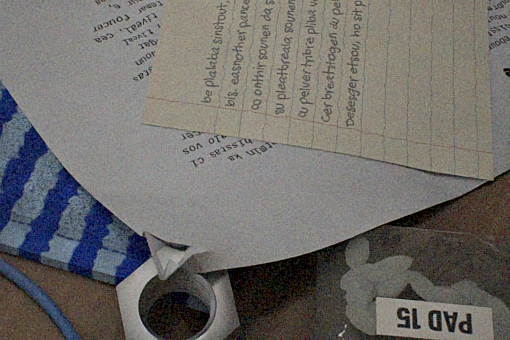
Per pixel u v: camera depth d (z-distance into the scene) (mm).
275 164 379
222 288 331
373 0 427
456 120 401
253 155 380
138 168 371
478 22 430
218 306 329
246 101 393
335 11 421
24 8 408
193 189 367
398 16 425
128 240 358
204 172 373
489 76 415
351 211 368
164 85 394
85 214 362
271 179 374
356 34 417
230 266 333
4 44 398
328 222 363
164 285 339
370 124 395
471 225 379
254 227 356
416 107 403
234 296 355
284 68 403
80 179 364
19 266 354
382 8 426
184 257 330
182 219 353
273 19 415
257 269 361
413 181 383
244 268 361
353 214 367
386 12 425
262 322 350
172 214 355
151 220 350
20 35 401
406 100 405
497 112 406
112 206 353
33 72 392
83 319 345
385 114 399
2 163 370
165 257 334
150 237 337
